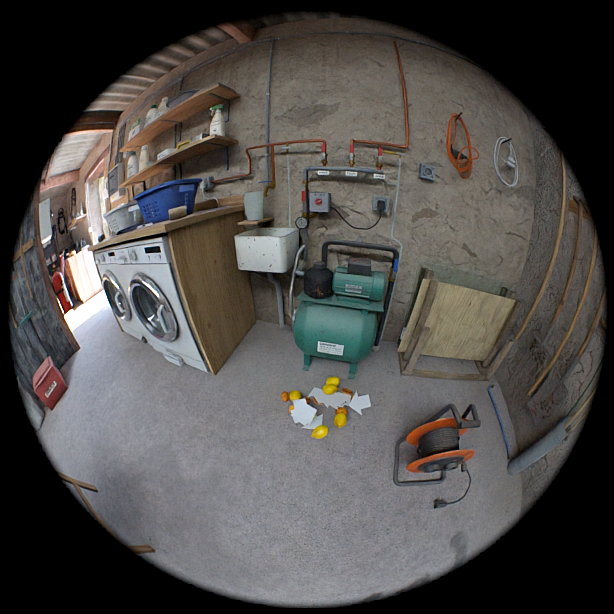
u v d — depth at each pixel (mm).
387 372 1155
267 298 1483
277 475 652
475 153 582
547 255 512
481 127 451
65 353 875
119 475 410
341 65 480
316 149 866
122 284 978
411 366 1070
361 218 1021
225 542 329
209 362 1049
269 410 945
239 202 1109
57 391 536
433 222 908
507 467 413
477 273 954
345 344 962
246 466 675
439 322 1027
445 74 295
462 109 435
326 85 602
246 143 899
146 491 416
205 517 416
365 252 1121
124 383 934
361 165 857
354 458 719
